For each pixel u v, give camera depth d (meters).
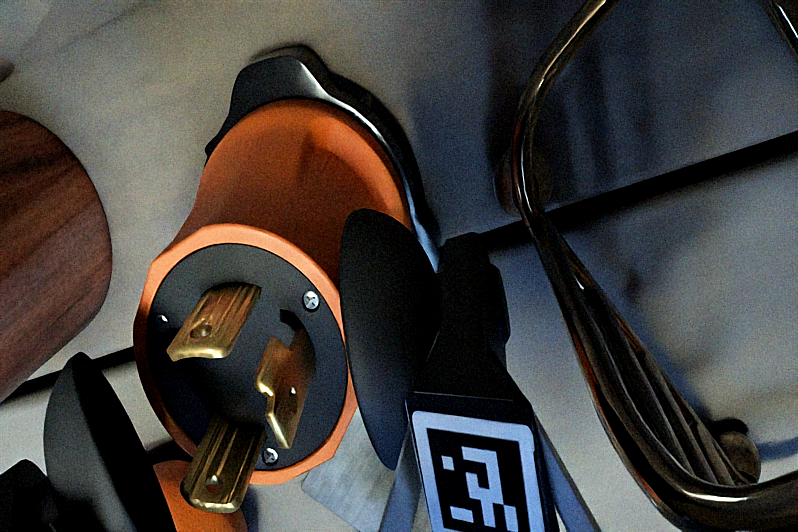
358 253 0.107
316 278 0.123
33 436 0.237
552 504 0.086
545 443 0.081
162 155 0.193
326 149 0.163
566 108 0.177
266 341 0.129
